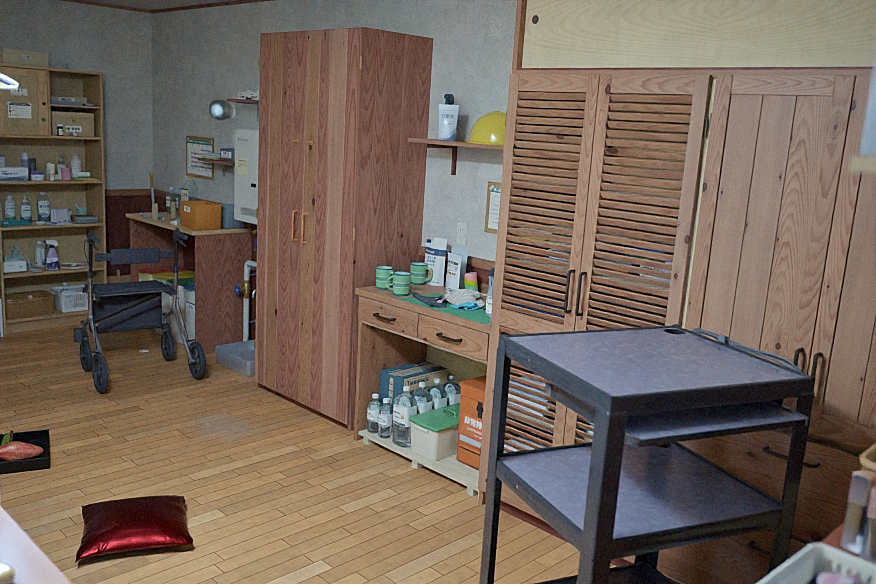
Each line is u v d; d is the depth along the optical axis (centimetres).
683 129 273.4
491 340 343.8
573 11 304.8
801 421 211.3
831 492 250.3
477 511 355.5
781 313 256.0
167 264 633.3
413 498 364.0
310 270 443.0
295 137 440.3
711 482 239.3
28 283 609.7
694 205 273.4
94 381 476.7
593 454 196.4
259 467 386.2
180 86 619.5
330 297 432.8
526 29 321.1
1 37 568.3
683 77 270.5
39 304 591.1
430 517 347.5
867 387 240.2
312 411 461.3
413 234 443.1
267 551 312.7
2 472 362.8
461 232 425.6
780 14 249.4
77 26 602.7
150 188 666.5
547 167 328.4
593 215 301.1
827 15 239.9
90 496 347.7
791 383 212.9
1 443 383.9
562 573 309.9
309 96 427.8
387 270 406.6
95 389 477.3
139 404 457.8
